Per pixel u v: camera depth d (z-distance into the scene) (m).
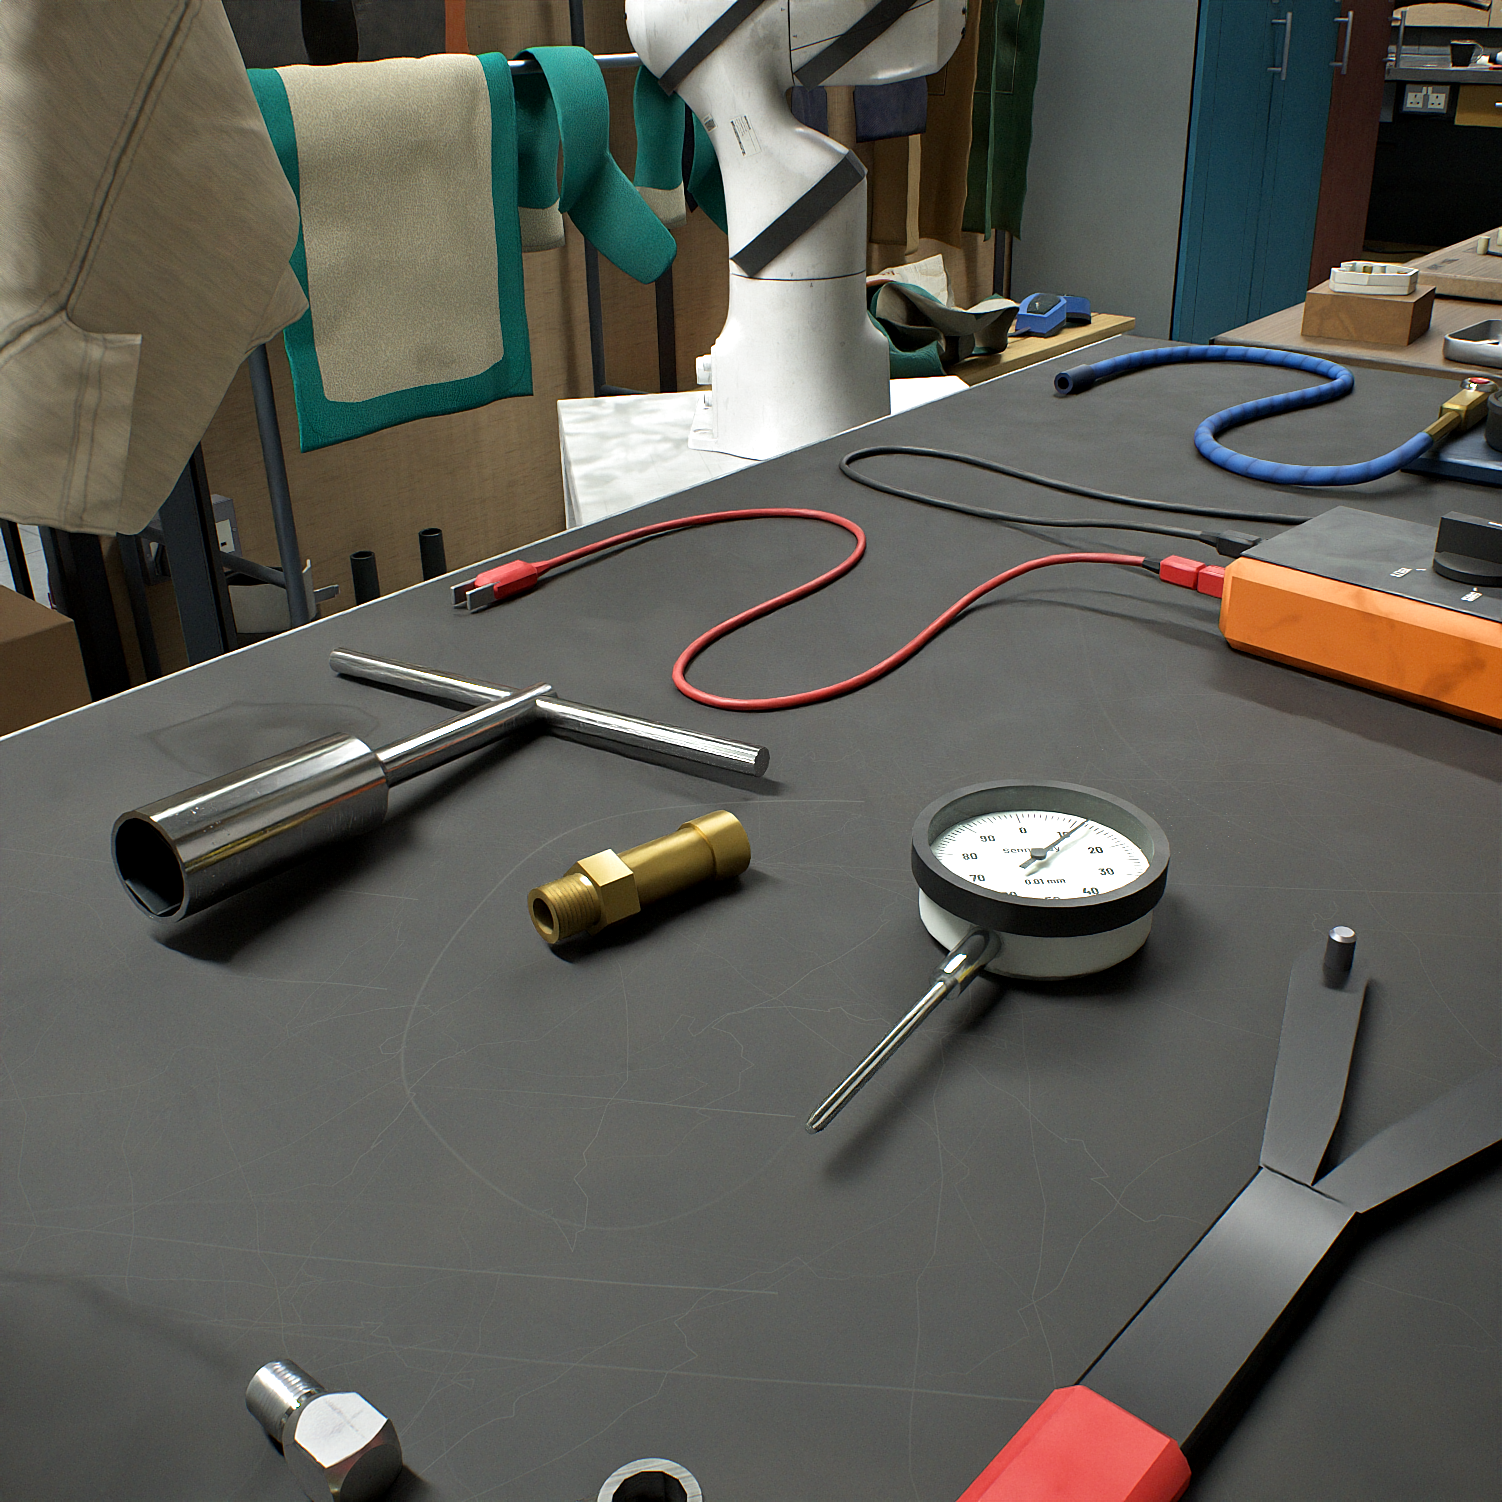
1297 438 0.756
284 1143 0.303
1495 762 0.439
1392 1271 0.265
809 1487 0.230
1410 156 5.643
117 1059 0.329
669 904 0.381
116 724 0.484
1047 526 0.639
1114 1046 0.325
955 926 0.349
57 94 0.545
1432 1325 0.254
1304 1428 0.236
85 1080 0.322
